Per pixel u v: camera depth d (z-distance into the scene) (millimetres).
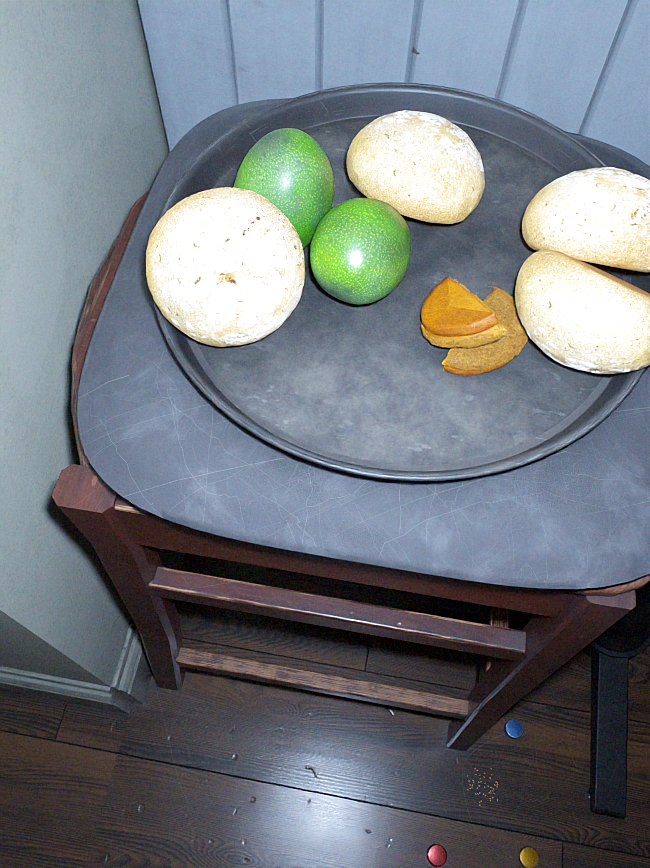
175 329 480
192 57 785
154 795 1088
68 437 752
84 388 507
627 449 470
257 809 1081
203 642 1194
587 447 468
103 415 489
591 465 463
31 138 590
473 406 470
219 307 431
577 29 688
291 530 456
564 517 451
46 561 747
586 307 410
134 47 761
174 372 493
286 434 459
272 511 456
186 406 481
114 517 523
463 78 753
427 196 477
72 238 690
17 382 630
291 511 455
